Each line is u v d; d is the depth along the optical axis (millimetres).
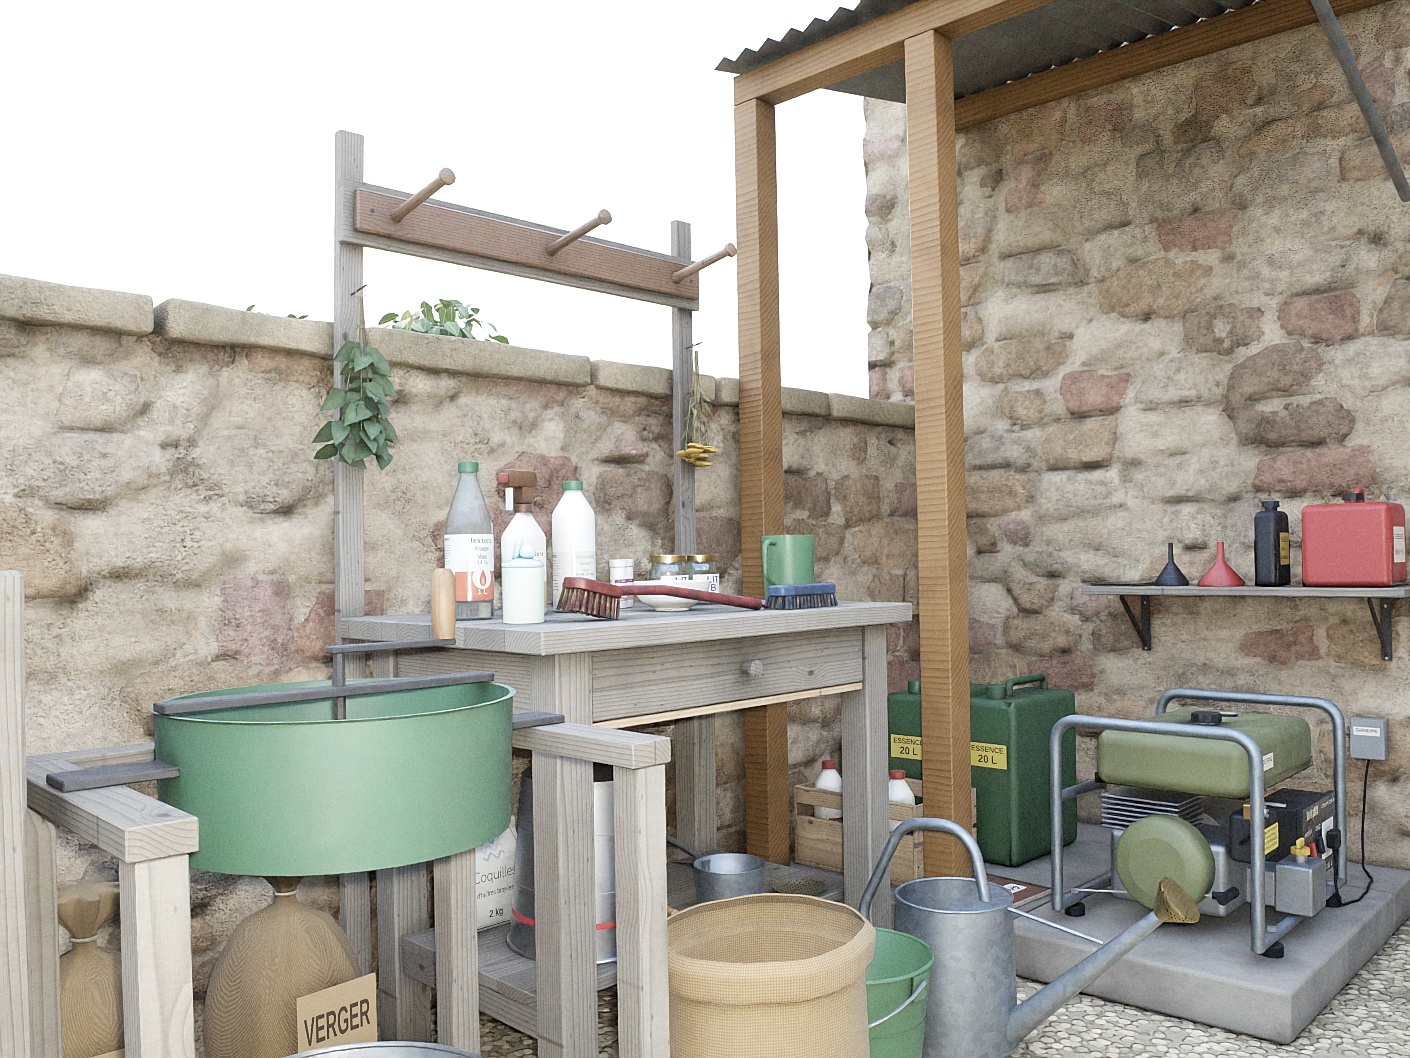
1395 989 2193
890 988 1701
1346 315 2794
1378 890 2519
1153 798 2348
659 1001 1298
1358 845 2755
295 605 2091
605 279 2496
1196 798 2383
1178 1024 2071
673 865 2464
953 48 2990
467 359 2317
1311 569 2647
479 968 1849
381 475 2204
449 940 1561
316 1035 1664
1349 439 2799
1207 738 2157
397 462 2237
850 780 2251
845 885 2257
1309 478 2854
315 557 2098
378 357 2085
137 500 1890
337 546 2073
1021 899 2510
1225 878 2215
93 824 946
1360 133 2779
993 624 3512
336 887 2108
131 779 1071
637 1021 1283
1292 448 2897
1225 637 2991
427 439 2299
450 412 2333
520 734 1431
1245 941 2221
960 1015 1939
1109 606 3240
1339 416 2799
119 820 917
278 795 1069
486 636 1723
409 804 1111
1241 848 2188
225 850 1077
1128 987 2163
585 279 2479
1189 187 3078
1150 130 3153
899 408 3413
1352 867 2703
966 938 1947
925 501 2499
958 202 3619
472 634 1750
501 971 1835
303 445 2112
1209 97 3030
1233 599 2975
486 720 1194
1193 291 3063
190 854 1099
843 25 2726
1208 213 3042
